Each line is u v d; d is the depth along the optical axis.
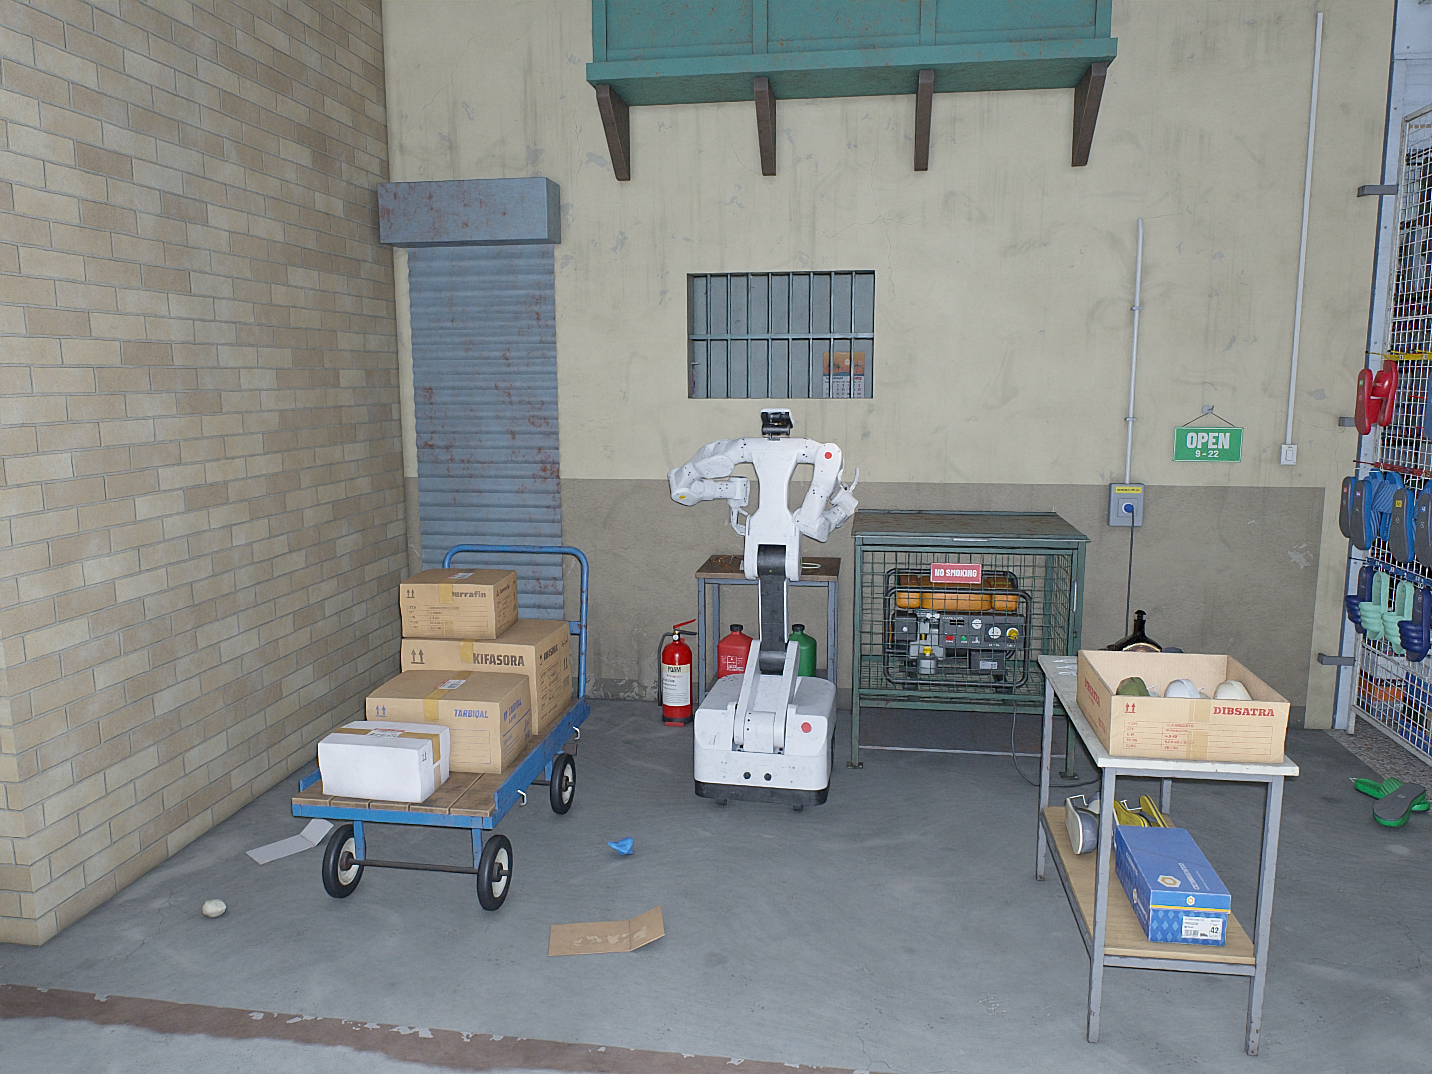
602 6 4.391
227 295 3.819
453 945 3.008
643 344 5.012
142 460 3.389
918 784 4.189
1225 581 4.772
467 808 3.012
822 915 3.171
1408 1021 2.619
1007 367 4.772
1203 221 4.550
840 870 3.461
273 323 4.118
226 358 3.822
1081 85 4.391
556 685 3.801
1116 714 2.410
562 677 3.865
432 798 3.086
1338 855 3.538
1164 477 4.742
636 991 2.780
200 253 3.659
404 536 5.321
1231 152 4.489
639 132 4.859
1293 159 4.456
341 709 4.714
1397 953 2.931
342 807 3.071
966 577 4.169
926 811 3.928
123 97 3.261
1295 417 4.617
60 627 3.054
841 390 7.572
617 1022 2.646
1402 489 3.973
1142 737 2.409
